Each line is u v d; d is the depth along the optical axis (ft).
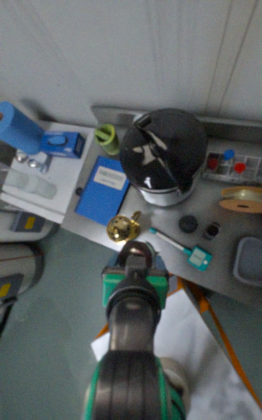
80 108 2.400
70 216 2.286
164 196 1.380
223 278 1.637
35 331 5.441
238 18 0.957
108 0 1.073
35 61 1.797
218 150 1.860
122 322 0.356
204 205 1.804
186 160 1.168
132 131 1.349
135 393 0.229
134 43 1.280
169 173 1.163
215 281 1.653
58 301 5.383
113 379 0.244
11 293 4.488
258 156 1.731
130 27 1.182
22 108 3.021
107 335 1.789
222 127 1.702
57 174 2.693
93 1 1.105
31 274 5.174
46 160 2.816
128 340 0.329
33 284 5.696
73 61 1.633
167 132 1.246
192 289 3.678
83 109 2.400
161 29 1.133
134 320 0.362
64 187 2.607
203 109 1.684
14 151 5.388
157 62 1.366
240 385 1.400
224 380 1.437
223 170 1.796
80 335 4.979
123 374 0.249
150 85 1.611
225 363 1.455
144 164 1.257
